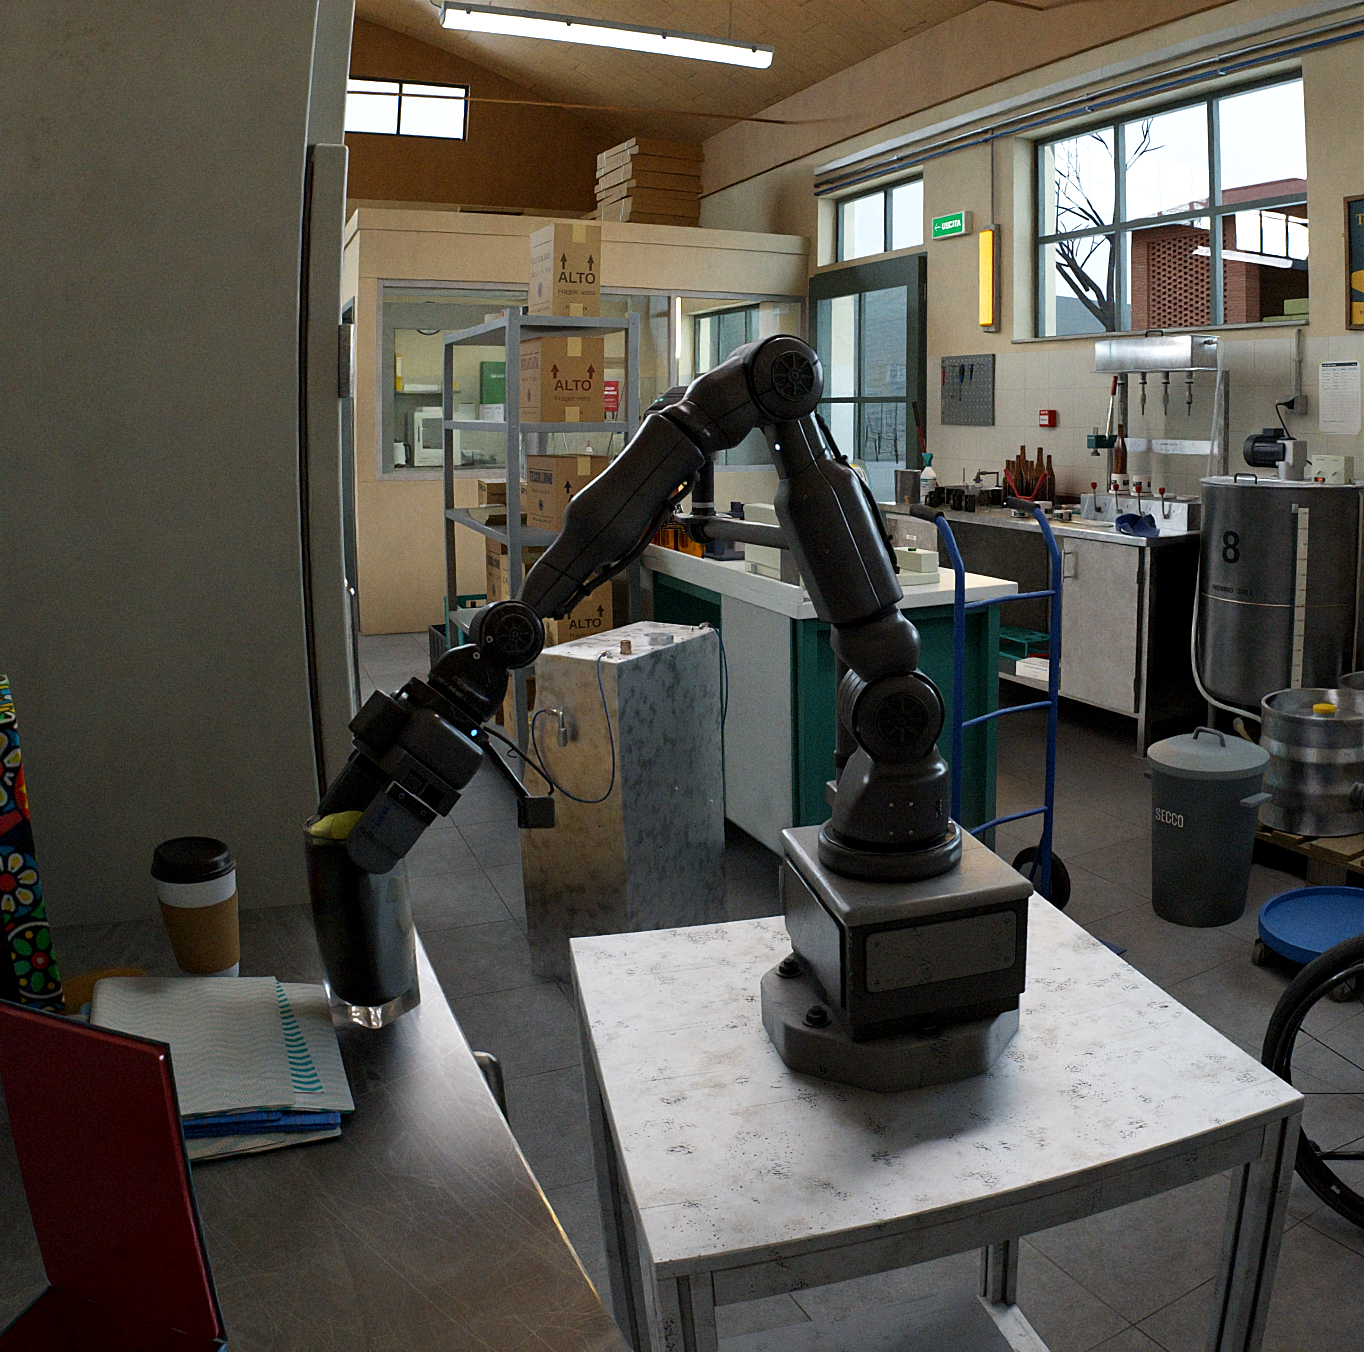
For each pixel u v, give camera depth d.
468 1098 0.626
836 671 1.202
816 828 1.074
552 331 3.821
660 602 3.773
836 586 0.949
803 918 0.999
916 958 0.907
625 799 2.478
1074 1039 0.981
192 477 0.944
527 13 4.400
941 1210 0.736
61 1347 0.338
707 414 0.892
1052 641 2.913
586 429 3.642
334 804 0.742
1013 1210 0.761
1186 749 2.967
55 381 0.868
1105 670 4.645
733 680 3.238
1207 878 2.896
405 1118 0.595
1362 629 4.016
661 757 2.619
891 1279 1.575
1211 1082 0.894
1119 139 5.738
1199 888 2.903
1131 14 5.359
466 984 2.505
